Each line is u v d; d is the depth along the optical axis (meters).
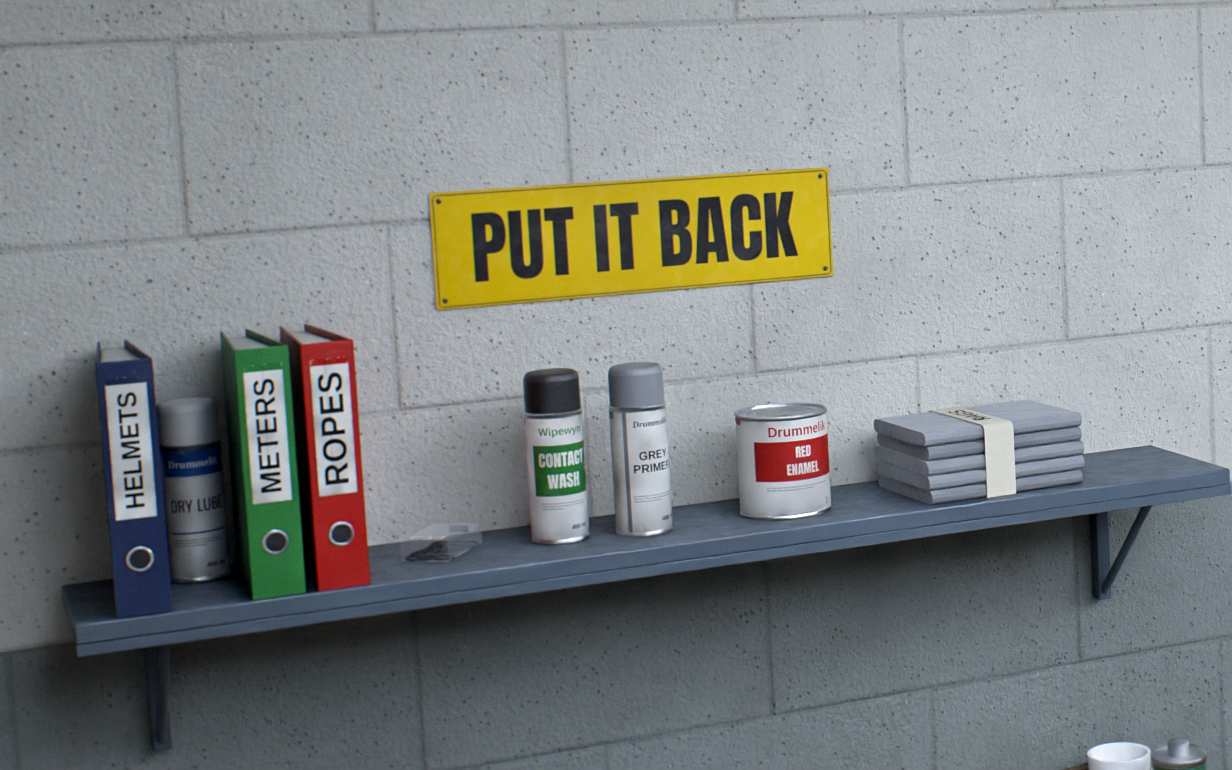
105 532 2.660
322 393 2.542
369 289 2.770
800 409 2.904
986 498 2.925
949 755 3.155
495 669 2.870
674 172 2.925
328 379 2.544
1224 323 3.299
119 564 2.464
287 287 2.729
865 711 3.095
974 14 3.094
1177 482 3.026
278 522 2.532
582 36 2.861
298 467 2.641
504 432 2.854
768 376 3.002
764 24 2.965
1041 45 3.138
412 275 2.791
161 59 2.649
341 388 2.551
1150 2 3.208
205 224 2.684
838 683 3.074
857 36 3.021
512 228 2.837
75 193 2.620
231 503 2.718
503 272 2.836
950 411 3.033
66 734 2.657
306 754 2.777
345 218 2.752
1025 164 3.140
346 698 2.793
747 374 2.991
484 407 2.842
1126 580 3.257
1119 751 3.208
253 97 2.697
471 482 2.841
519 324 2.852
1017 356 3.156
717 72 2.940
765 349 2.995
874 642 3.093
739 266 2.968
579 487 2.760
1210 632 3.324
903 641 3.112
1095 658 3.246
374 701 2.808
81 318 2.632
